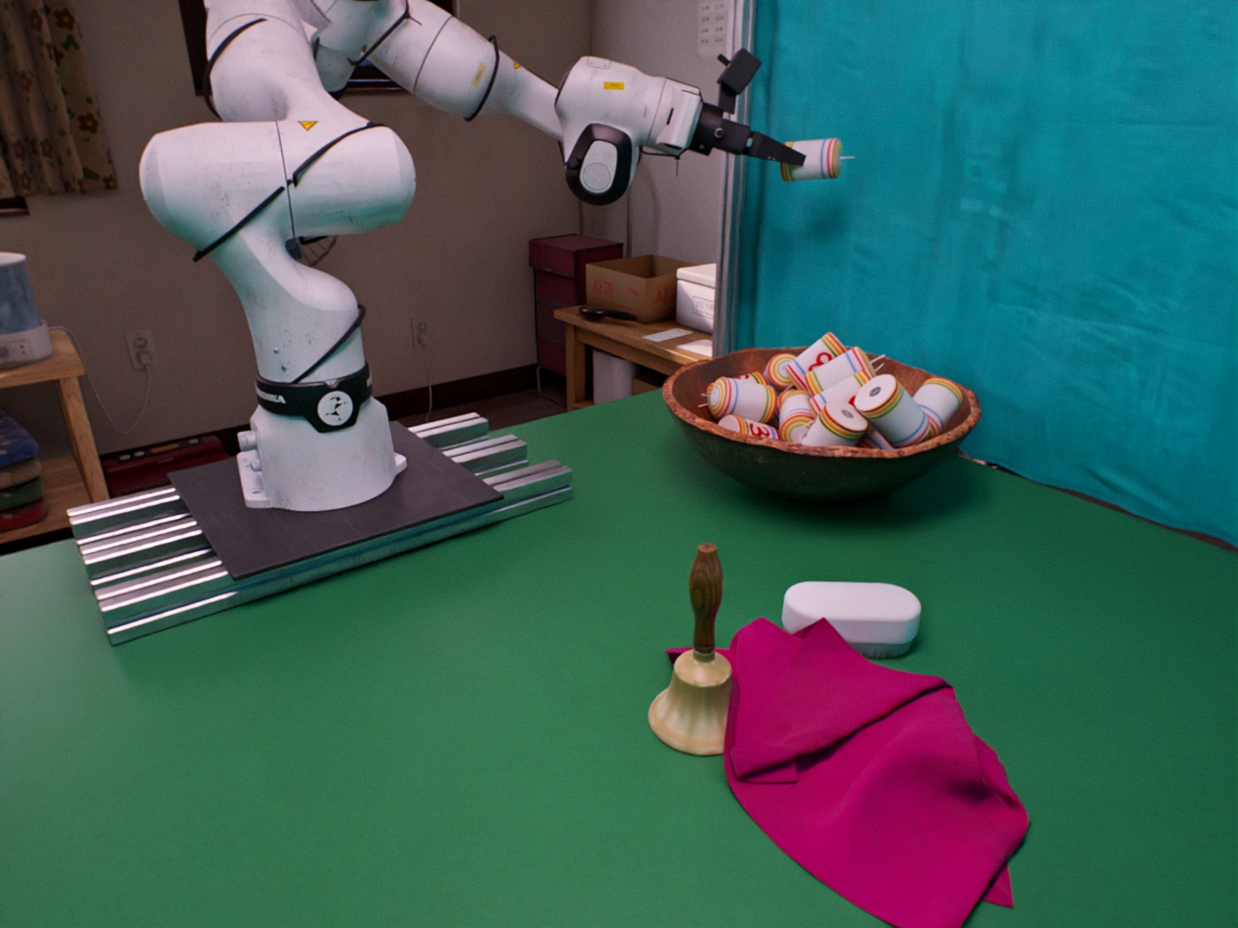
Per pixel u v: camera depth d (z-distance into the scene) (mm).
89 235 2516
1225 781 618
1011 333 1070
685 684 648
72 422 2153
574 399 3088
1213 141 856
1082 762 636
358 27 1018
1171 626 794
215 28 900
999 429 1118
